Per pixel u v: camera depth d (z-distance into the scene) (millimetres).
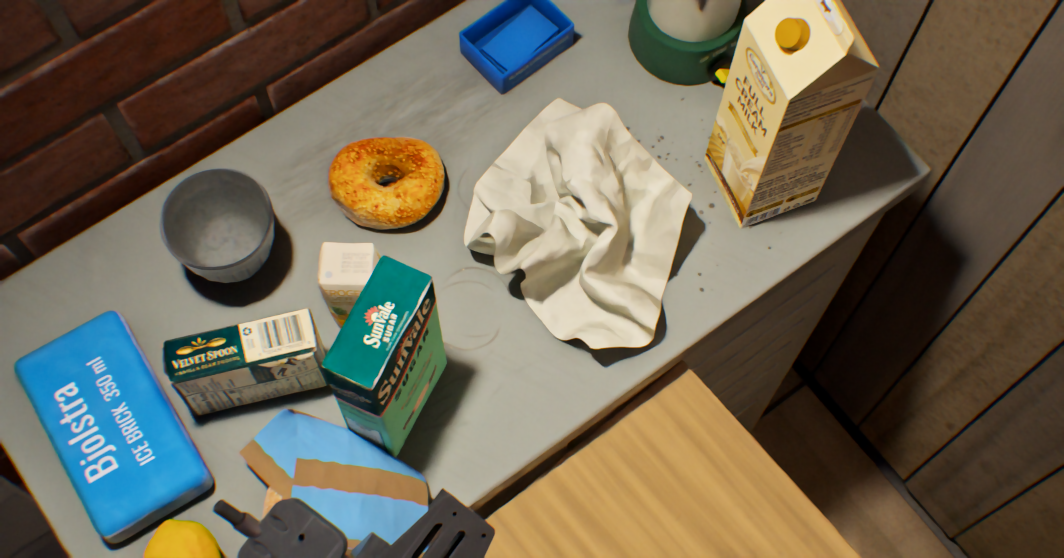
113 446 959
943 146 1273
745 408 1608
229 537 968
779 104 904
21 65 896
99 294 1042
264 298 1044
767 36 898
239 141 1100
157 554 912
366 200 1044
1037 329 1318
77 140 996
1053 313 1278
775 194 1038
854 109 946
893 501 1845
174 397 1010
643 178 1064
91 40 919
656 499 1030
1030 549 1611
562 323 1039
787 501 1032
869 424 1807
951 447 1631
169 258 1056
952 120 1236
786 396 1904
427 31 1148
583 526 1020
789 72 886
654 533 1019
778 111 910
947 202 1325
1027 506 1553
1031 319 1317
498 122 1113
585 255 1028
